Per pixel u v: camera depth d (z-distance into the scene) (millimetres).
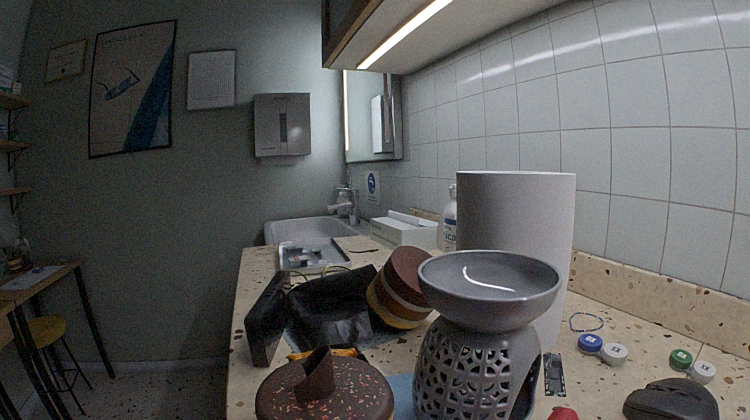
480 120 637
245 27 1312
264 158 1418
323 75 1505
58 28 869
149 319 1347
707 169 217
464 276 257
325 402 156
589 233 412
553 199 263
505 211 277
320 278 412
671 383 158
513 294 228
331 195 1625
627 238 346
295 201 1561
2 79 627
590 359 263
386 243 790
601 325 320
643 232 319
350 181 1578
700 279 231
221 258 1463
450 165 768
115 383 1188
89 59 1012
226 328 1517
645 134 299
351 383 173
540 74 459
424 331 376
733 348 165
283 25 1380
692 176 239
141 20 1088
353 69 836
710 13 150
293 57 1433
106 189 1181
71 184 1091
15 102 753
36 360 625
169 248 1354
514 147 554
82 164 1104
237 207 1458
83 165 1108
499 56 544
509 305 160
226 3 1245
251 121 1417
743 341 152
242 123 1402
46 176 1014
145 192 1269
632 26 270
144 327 1339
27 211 977
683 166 250
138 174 1242
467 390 180
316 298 436
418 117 890
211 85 1302
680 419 113
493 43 551
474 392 178
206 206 1400
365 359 316
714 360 175
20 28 693
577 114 405
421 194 925
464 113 686
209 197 1399
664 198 284
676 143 255
